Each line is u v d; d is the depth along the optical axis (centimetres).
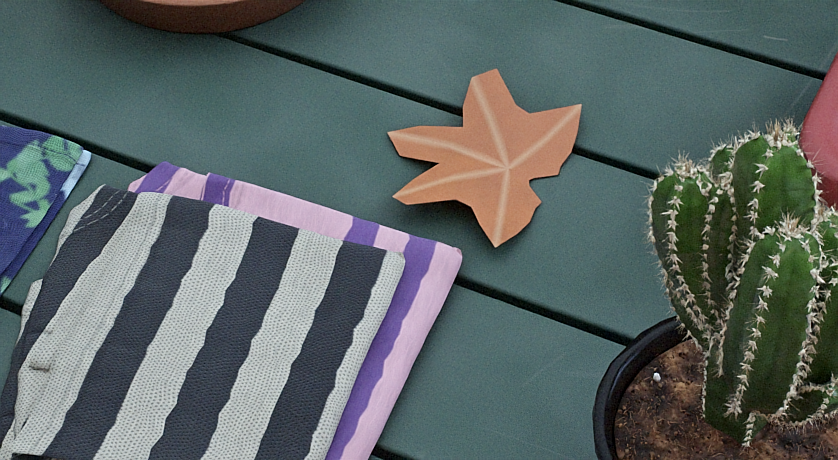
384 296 71.0
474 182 76.4
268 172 78.1
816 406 53.6
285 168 78.3
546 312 73.0
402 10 85.1
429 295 71.9
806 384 54.9
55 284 73.3
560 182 77.4
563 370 70.6
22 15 85.3
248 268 72.2
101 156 79.9
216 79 82.1
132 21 84.9
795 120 79.6
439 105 81.2
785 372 51.3
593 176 77.6
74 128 80.2
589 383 70.1
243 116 80.5
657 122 79.7
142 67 82.8
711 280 54.0
